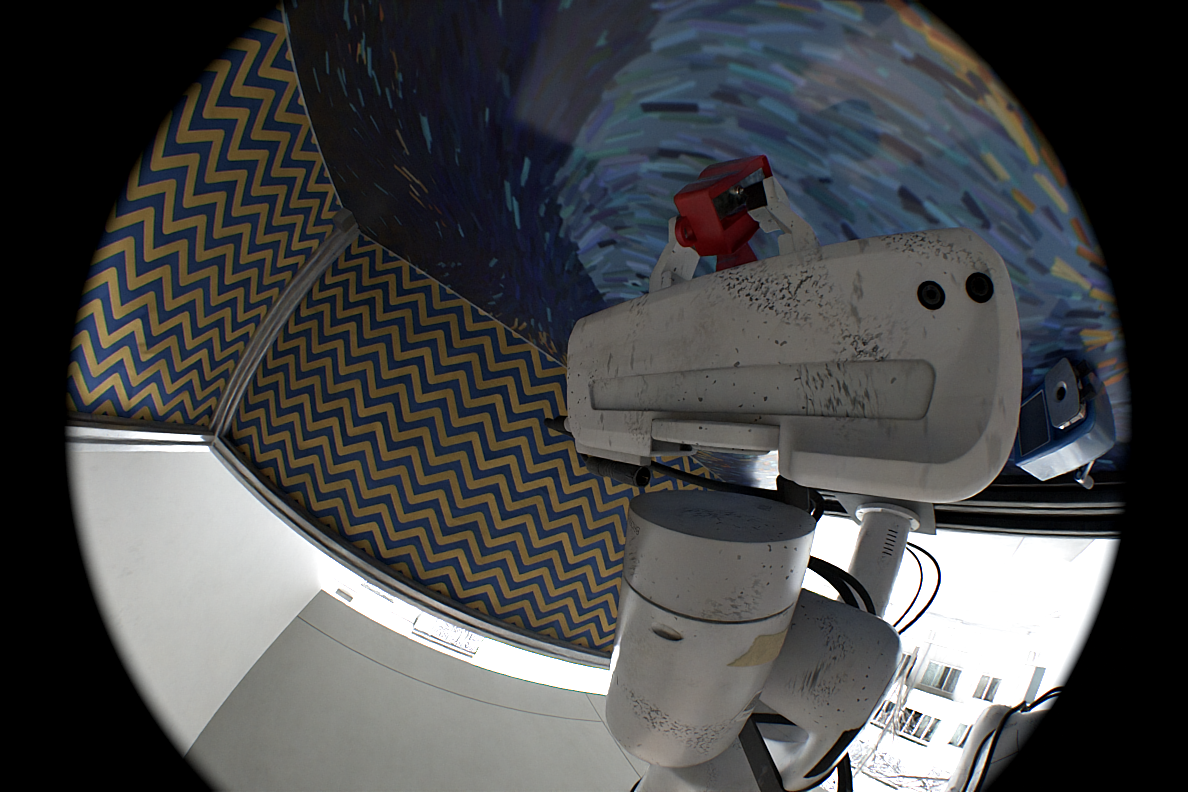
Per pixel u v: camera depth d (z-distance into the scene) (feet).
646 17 0.231
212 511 1.225
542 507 2.057
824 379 0.236
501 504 1.951
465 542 1.836
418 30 0.266
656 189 0.671
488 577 1.872
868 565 1.055
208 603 1.089
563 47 0.340
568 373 0.577
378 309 1.676
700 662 0.254
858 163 0.323
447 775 2.650
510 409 2.015
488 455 1.941
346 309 1.577
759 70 0.264
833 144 0.324
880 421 0.187
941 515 0.943
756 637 0.248
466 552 1.832
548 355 2.137
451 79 0.454
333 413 1.537
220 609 1.293
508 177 0.816
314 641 3.685
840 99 0.229
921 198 0.280
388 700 3.696
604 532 2.219
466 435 1.893
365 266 1.624
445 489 1.816
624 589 0.351
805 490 0.386
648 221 0.789
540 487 2.061
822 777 0.209
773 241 0.634
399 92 0.494
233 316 0.918
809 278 0.235
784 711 0.306
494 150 0.713
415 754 2.763
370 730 2.680
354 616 5.451
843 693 0.238
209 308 0.698
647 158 0.589
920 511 0.951
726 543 0.254
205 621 0.981
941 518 0.934
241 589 1.772
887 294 0.174
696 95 0.378
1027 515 0.444
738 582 0.249
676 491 0.475
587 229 0.928
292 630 3.427
